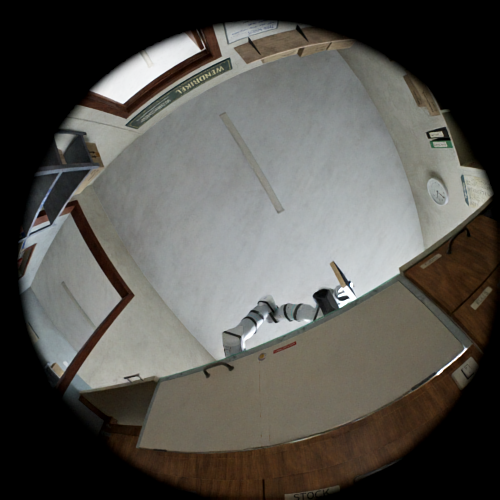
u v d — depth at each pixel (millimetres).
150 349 1924
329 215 2220
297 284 2517
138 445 429
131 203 2103
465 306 320
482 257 364
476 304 297
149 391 767
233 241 2310
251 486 240
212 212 2188
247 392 515
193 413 512
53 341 2634
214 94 1697
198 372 687
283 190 2119
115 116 1152
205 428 445
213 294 2546
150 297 2356
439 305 394
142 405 833
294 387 462
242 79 1636
